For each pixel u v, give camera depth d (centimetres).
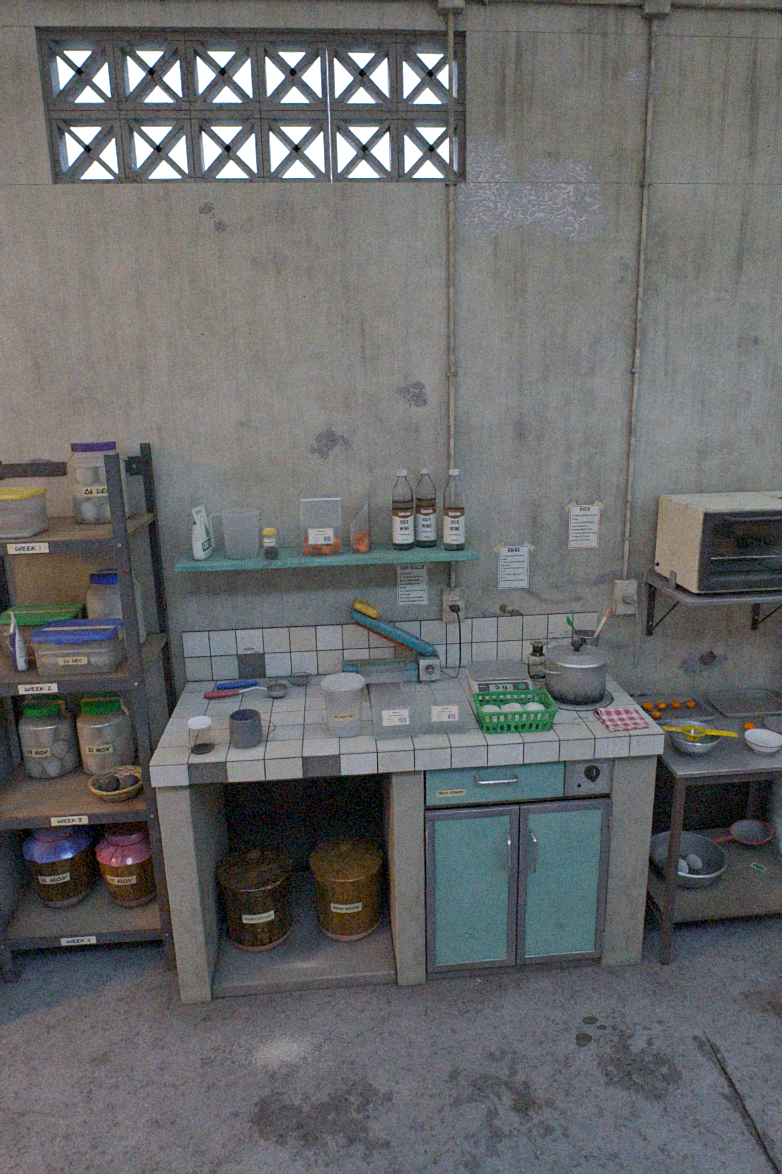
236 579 246.5
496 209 225.0
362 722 220.0
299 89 219.1
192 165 217.3
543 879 222.2
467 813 213.6
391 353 232.9
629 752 210.5
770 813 279.7
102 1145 180.6
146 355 226.5
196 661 250.9
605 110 220.7
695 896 243.4
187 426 232.8
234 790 265.7
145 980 231.9
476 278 229.5
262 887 229.8
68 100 213.5
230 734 205.6
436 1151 177.8
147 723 214.6
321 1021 215.6
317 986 226.6
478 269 228.9
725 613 265.6
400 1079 196.9
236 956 235.1
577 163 223.8
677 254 233.1
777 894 243.1
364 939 241.3
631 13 214.8
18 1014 219.7
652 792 218.2
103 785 226.7
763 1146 177.4
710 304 237.9
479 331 233.6
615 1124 183.2
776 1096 189.0
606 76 218.4
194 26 205.9
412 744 205.9
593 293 233.8
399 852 215.6
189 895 213.0
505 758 207.1
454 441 240.3
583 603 259.7
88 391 227.6
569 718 219.4
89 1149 179.6
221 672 252.6
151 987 229.1
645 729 211.4
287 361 230.7
